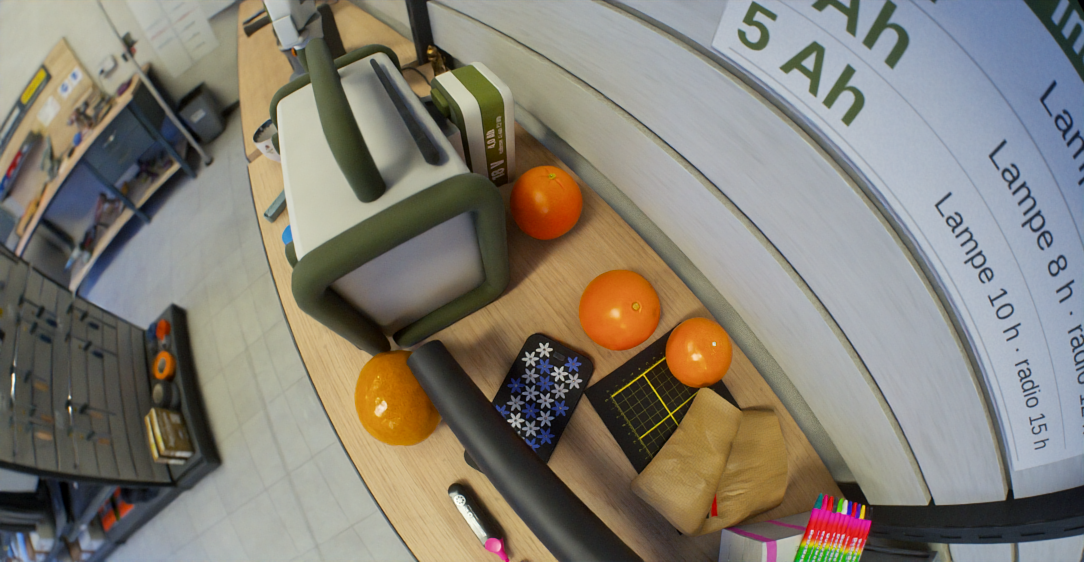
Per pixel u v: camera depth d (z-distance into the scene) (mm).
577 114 356
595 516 213
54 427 323
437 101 265
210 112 1624
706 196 278
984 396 98
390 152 220
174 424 869
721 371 284
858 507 196
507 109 274
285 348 1229
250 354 1209
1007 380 72
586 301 304
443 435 309
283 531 938
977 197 74
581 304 312
